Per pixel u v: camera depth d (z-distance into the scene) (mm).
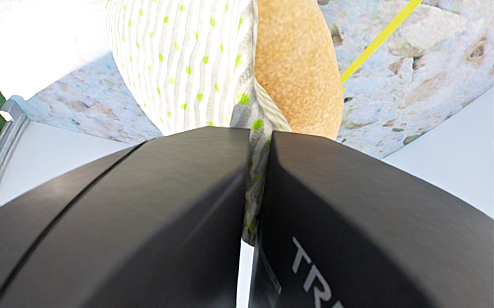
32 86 238
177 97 69
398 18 158
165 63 65
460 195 240
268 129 54
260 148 55
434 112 278
